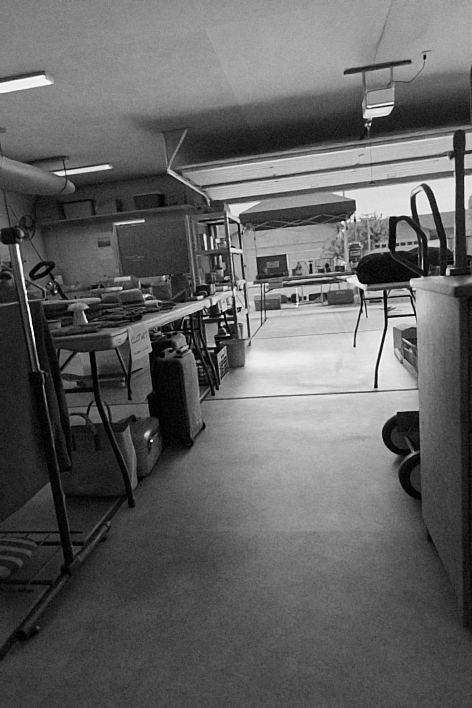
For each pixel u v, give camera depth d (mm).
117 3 3084
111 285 8932
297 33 3723
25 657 1194
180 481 2126
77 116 5064
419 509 1699
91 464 2007
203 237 4775
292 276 7592
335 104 5506
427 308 1280
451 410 1113
